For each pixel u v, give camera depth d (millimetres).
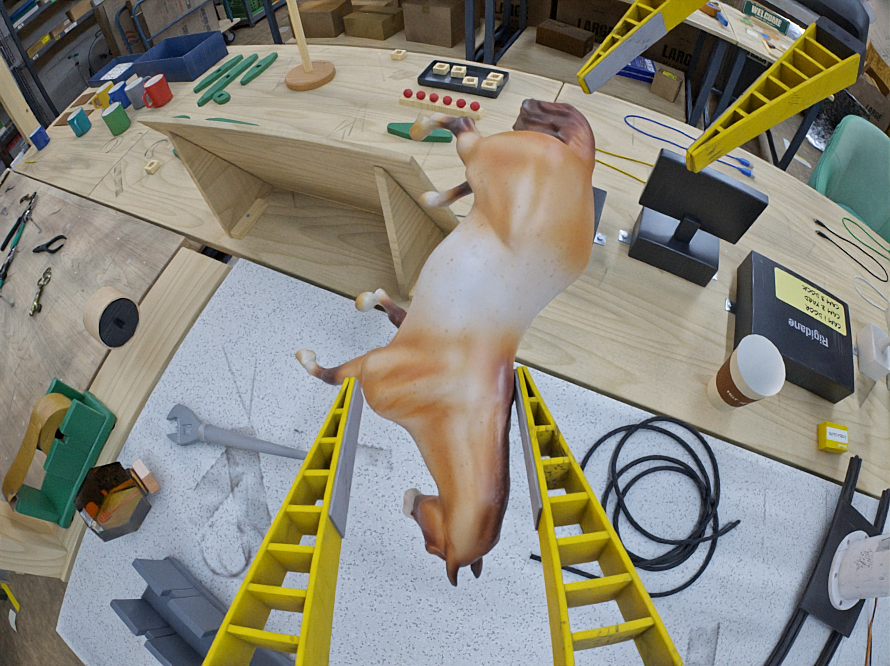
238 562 444
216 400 544
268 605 106
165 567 392
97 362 580
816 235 692
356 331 583
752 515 431
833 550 359
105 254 693
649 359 586
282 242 716
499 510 149
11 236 780
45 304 650
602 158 785
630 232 695
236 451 511
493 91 869
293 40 2302
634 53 168
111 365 576
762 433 518
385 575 439
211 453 510
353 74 976
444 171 776
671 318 615
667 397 558
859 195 1081
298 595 96
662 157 505
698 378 567
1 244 780
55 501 441
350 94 927
